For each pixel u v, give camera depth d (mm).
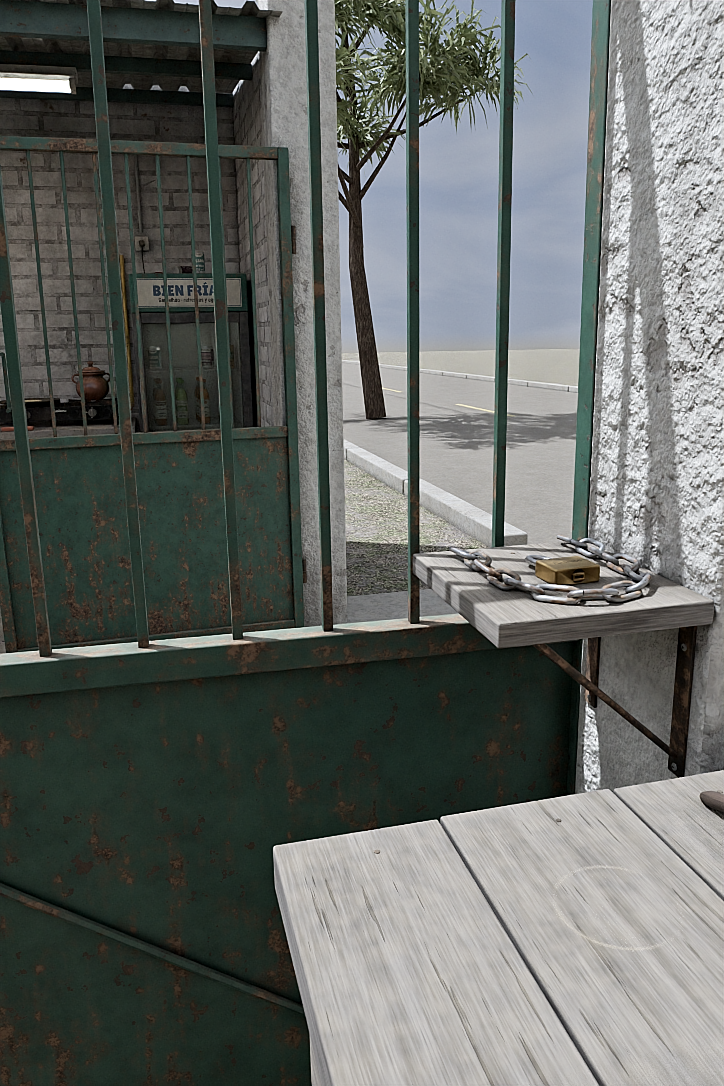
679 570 824
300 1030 1121
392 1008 496
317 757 1033
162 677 949
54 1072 1053
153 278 4094
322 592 981
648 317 843
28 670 914
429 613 3795
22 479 879
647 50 808
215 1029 1091
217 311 884
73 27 2834
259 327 4130
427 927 565
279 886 632
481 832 673
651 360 844
